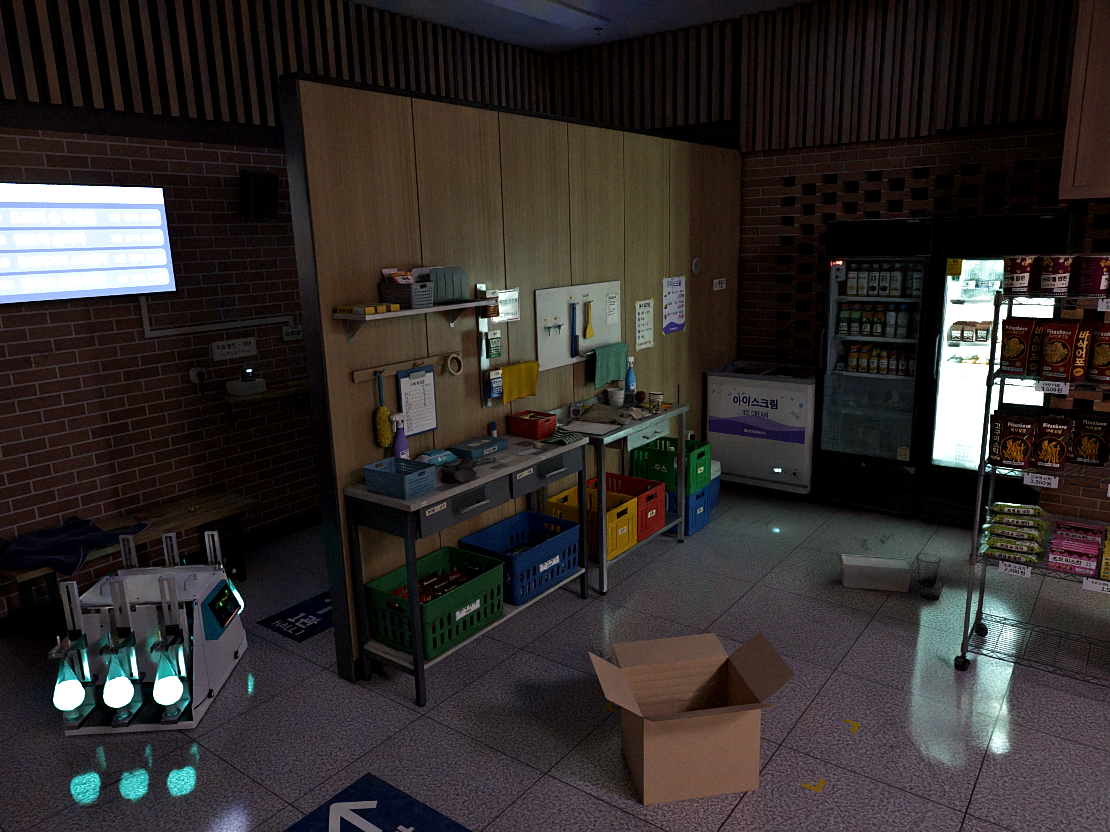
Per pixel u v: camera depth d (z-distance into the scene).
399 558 3.476
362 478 3.257
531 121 3.859
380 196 3.168
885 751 2.817
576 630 3.741
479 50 5.953
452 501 3.147
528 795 2.647
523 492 3.512
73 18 3.767
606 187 4.438
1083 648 3.457
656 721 2.374
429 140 3.344
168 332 4.286
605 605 3.984
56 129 3.762
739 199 5.840
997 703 3.079
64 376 3.911
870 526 4.932
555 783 2.701
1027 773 2.684
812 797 2.600
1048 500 5.043
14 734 3.061
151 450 4.300
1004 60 4.683
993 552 3.183
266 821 2.562
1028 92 4.657
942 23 4.852
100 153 3.929
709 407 5.633
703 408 5.748
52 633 3.858
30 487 3.845
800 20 5.328
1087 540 3.111
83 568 4.085
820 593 4.048
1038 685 3.191
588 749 2.874
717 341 5.811
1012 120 4.694
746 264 5.941
